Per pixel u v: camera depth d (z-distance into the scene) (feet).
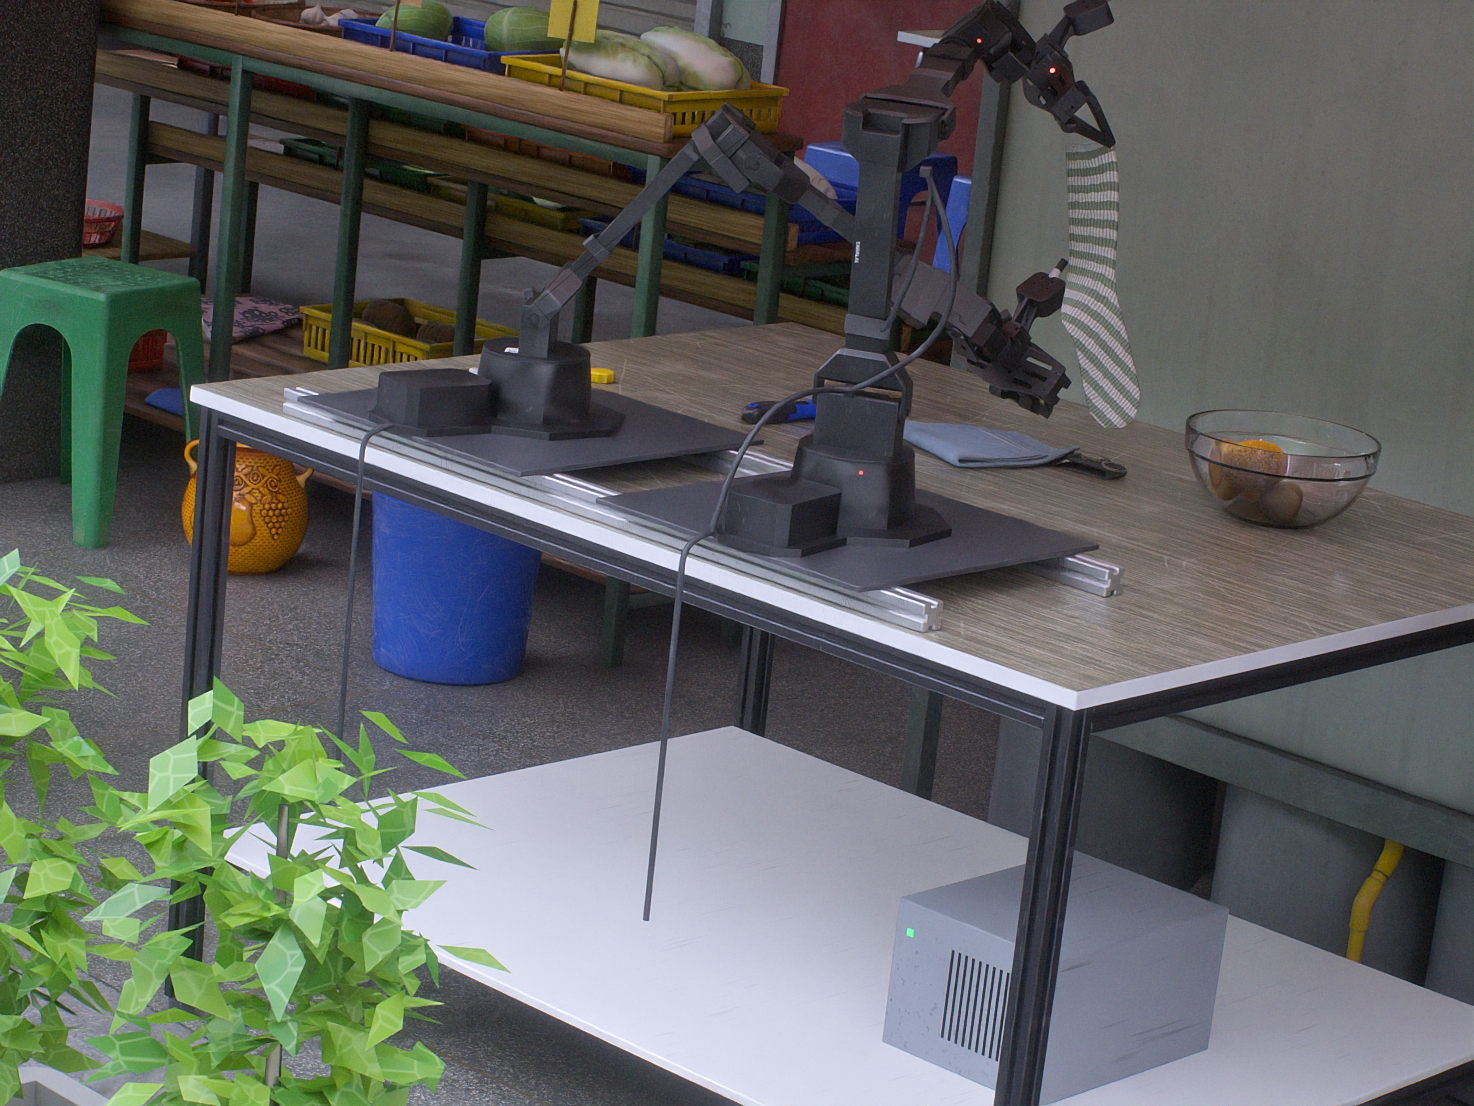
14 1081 9.813
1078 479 14.914
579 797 16.526
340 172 25.466
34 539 22.482
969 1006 13.785
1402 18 15.425
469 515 13.968
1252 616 13.150
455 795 16.382
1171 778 17.287
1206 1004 14.248
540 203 25.024
